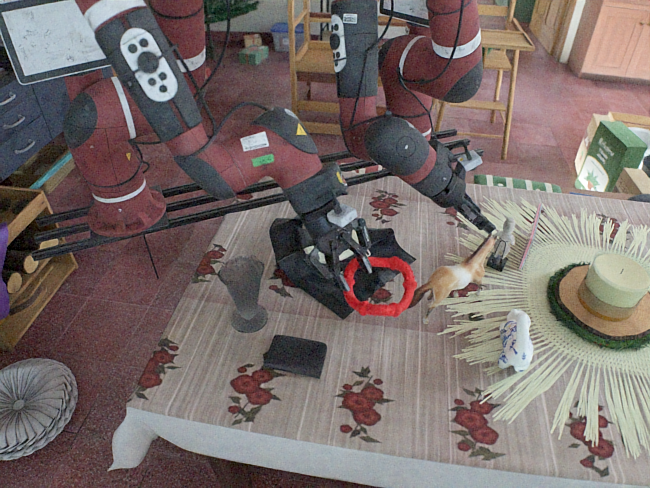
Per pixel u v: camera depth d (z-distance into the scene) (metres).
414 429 0.779
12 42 0.838
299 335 0.937
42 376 1.582
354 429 0.779
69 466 1.449
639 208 1.260
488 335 0.931
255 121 0.746
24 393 1.562
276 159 0.745
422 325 0.955
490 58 2.767
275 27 4.420
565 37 4.185
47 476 1.420
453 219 1.225
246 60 4.222
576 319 0.923
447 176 0.876
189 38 0.851
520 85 3.866
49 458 1.467
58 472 1.432
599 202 1.281
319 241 0.817
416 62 1.100
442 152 0.887
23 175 2.549
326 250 0.825
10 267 1.832
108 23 0.614
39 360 1.659
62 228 1.174
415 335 0.935
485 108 2.720
